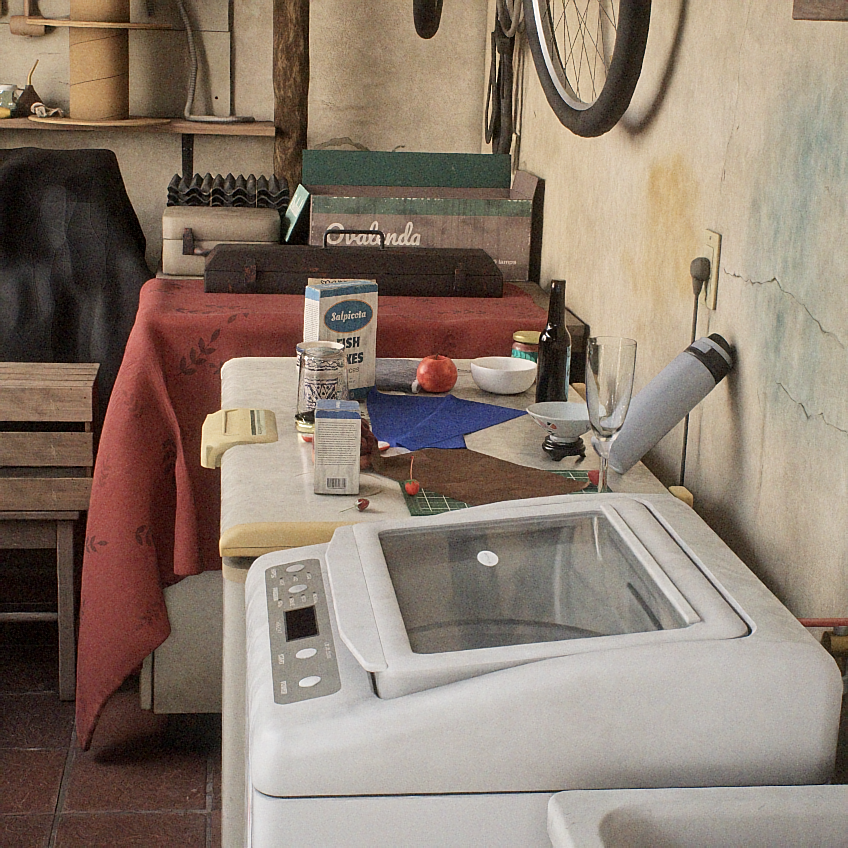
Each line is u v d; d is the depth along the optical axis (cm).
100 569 327.2
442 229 382.0
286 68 432.5
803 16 157.9
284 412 269.0
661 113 283.1
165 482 331.9
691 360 239.0
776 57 224.5
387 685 152.5
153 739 352.6
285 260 356.8
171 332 324.8
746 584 170.4
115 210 387.3
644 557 175.2
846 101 199.2
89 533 329.6
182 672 343.3
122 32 423.4
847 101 198.9
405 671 151.4
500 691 149.0
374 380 280.7
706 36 257.1
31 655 395.7
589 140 338.6
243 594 209.1
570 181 356.8
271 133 433.3
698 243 260.6
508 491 226.9
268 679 160.6
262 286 356.1
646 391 238.7
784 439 220.2
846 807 143.4
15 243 379.5
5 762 339.4
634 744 151.2
